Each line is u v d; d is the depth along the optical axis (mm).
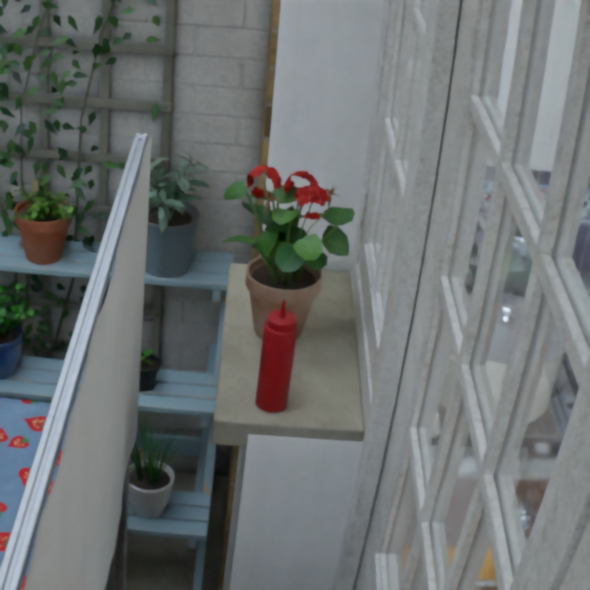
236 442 1775
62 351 2932
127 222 1594
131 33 2485
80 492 1245
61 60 2614
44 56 2597
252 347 1962
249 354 1940
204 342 2899
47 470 1059
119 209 1607
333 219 1899
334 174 2145
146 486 2506
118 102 2613
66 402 1165
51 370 2671
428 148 1458
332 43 2034
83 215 2708
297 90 2081
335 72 2057
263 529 1850
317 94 2080
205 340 2896
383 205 2021
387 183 2002
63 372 1217
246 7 2507
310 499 1809
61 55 2562
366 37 2021
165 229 2500
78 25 2572
